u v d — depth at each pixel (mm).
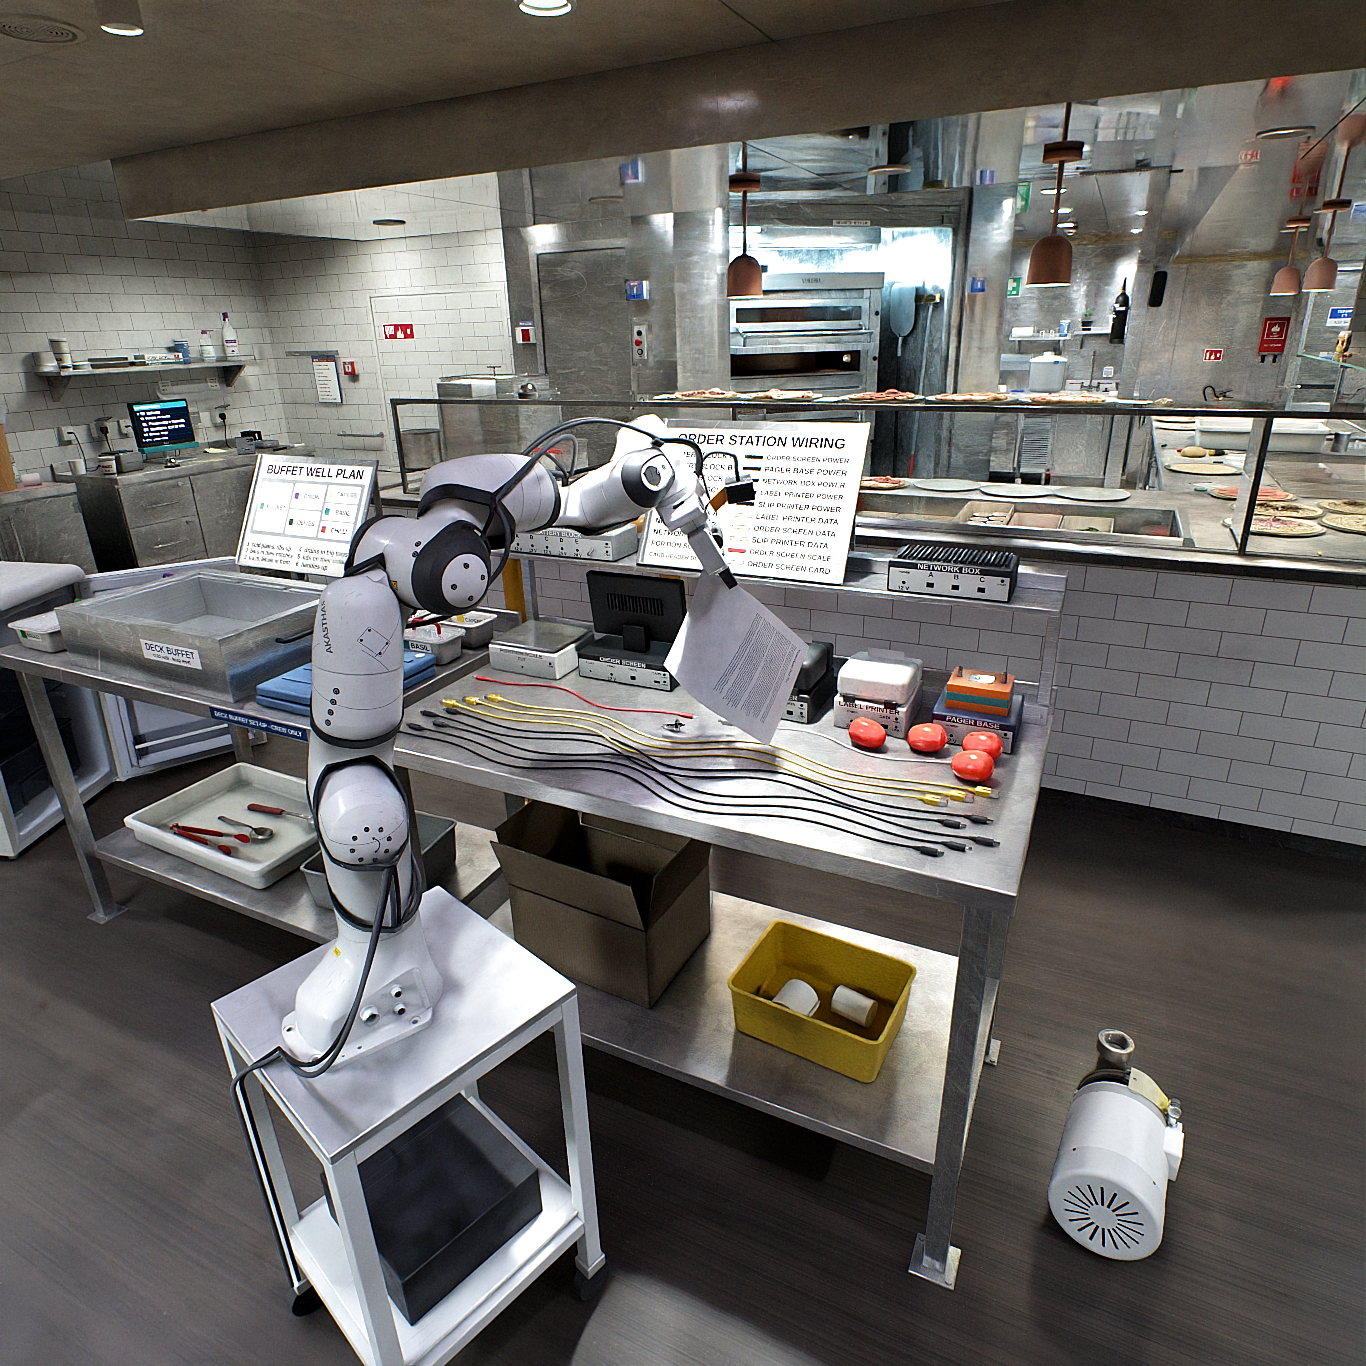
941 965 1959
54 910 2603
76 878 2758
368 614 1033
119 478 4804
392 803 1069
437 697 1881
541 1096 1928
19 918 2571
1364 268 5774
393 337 5709
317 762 1130
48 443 5000
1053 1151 1765
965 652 2965
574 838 2157
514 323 5276
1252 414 2444
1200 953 2300
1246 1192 1668
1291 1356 1400
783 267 7258
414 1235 1306
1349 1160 1724
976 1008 1312
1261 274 7779
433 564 1027
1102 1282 1520
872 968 1841
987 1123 1831
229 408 5996
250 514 2424
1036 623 2826
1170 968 2251
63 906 2621
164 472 5029
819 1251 1587
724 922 2122
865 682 1631
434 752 1634
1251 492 2511
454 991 1274
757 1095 1641
